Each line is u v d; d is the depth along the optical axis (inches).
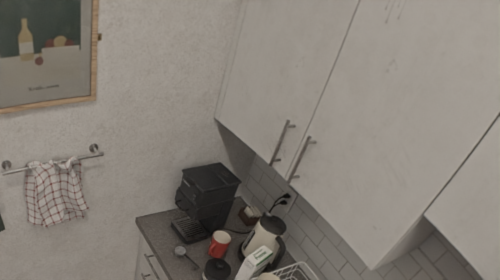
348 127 27.05
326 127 29.53
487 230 17.39
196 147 51.26
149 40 34.00
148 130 45.19
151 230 57.43
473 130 16.25
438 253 30.64
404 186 23.53
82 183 46.67
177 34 34.40
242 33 34.90
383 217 26.59
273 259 52.74
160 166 51.79
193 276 51.85
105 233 59.65
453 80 16.21
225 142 52.62
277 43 30.79
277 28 29.80
